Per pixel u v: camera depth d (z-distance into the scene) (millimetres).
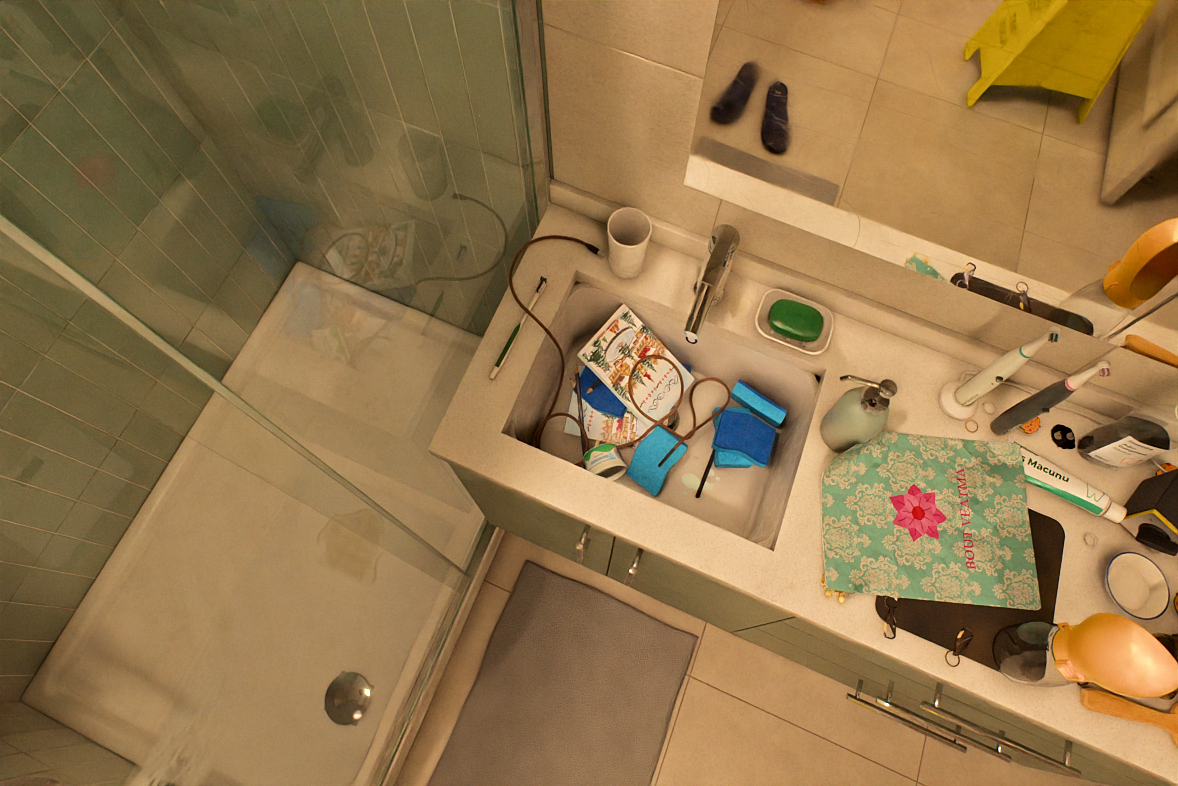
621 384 1155
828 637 1090
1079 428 1069
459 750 1654
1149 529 970
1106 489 1035
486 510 1441
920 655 946
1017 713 933
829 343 1112
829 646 1159
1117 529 1014
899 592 970
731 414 1176
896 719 1312
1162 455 1056
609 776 1642
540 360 1131
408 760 1650
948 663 936
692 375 1266
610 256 1107
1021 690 933
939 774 1664
